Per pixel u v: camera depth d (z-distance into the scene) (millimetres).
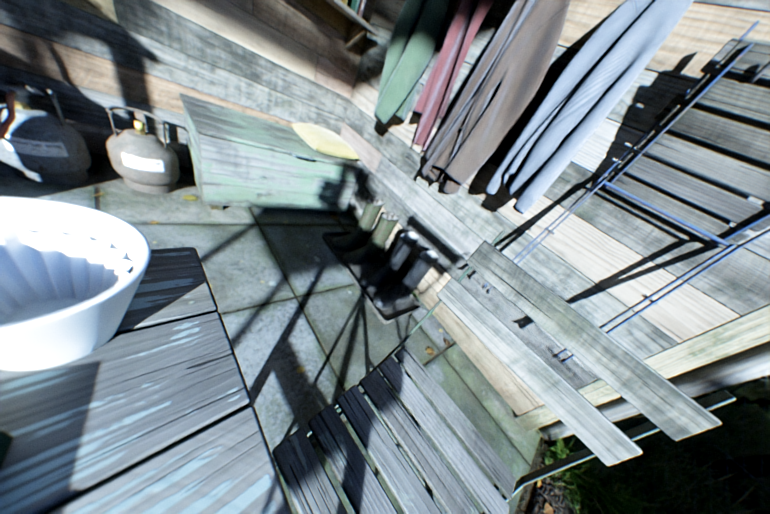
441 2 1047
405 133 1405
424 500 390
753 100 554
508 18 787
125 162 1075
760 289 644
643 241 778
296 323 1026
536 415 1098
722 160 612
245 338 887
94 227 165
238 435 167
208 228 1203
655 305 781
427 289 1453
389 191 1566
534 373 437
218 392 179
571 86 747
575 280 917
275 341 928
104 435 142
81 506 123
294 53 1372
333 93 1634
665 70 702
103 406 150
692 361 744
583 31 811
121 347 174
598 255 861
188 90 1231
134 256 165
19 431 131
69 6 916
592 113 712
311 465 359
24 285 158
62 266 167
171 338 192
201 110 1172
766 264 633
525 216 1011
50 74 987
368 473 383
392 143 1489
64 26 937
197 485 143
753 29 603
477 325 489
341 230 1757
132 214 1070
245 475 154
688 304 733
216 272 1038
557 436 1128
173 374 176
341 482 362
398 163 1477
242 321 930
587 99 709
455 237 1261
